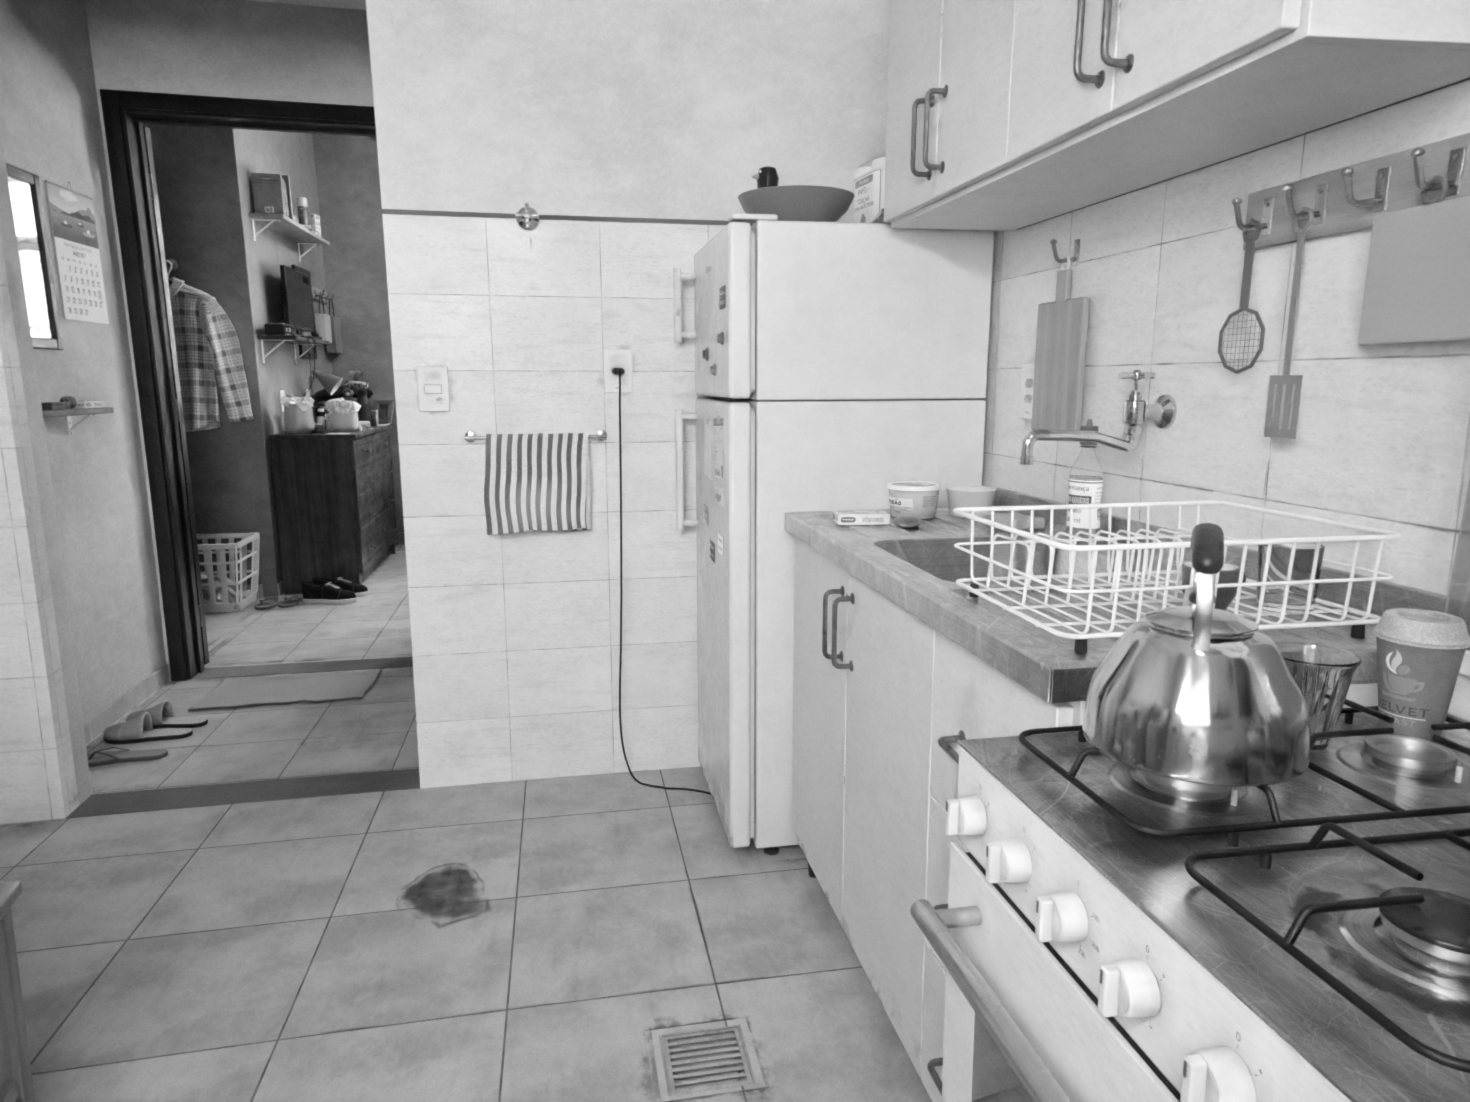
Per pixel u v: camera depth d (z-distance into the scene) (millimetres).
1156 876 697
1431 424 1144
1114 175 1558
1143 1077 658
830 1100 1587
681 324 2590
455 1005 1828
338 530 5286
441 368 2584
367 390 6187
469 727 2779
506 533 2635
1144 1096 658
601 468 2718
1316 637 1139
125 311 3540
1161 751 767
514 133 2524
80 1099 1611
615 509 2746
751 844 2444
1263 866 709
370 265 6633
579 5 2500
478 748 2795
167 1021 1796
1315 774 878
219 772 2910
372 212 6578
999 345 2224
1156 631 805
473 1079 1638
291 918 2125
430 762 2776
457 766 2793
